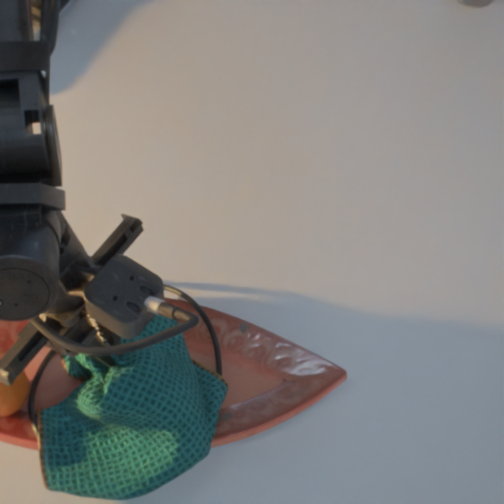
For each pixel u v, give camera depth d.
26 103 0.832
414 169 1.217
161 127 1.236
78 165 1.210
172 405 1.006
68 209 1.184
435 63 1.286
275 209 1.189
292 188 1.202
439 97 1.264
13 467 1.050
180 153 1.220
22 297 0.849
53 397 1.078
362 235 1.176
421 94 1.265
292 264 1.158
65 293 0.931
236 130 1.236
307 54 1.289
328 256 1.164
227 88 1.263
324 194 1.199
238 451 1.062
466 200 1.200
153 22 1.306
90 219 1.179
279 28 1.306
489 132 1.242
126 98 1.254
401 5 1.326
